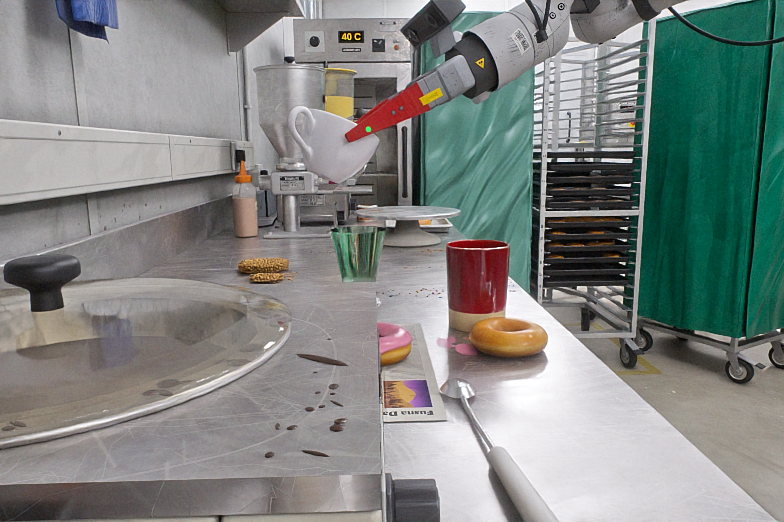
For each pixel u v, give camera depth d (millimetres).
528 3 654
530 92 2854
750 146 2678
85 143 897
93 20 890
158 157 1201
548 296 3762
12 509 177
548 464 442
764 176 2703
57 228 899
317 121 619
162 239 1293
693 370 3071
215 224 1728
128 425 213
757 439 2336
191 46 1588
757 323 2860
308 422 213
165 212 1367
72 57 950
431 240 1485
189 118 1559
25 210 818
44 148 785
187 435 205
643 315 3254
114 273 1052
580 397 561
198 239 1558
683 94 2932
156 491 177
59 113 911
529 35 660
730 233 2798
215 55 1832
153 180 1171
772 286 2875
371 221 2020
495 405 546
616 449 463
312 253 1390
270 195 2618
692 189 2932
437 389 582
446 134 2880
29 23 836
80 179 879
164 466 185
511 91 2849
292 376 258
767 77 2614
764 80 2617
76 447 197
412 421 516
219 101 1870
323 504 180
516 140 2889
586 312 3977
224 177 1914
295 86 1569
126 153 1045
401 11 5954
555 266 3292
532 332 671
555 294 4729
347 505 180
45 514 178
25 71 824
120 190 1126
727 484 413
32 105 839
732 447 2277
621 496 400
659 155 3087
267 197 2543
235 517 181
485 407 542
